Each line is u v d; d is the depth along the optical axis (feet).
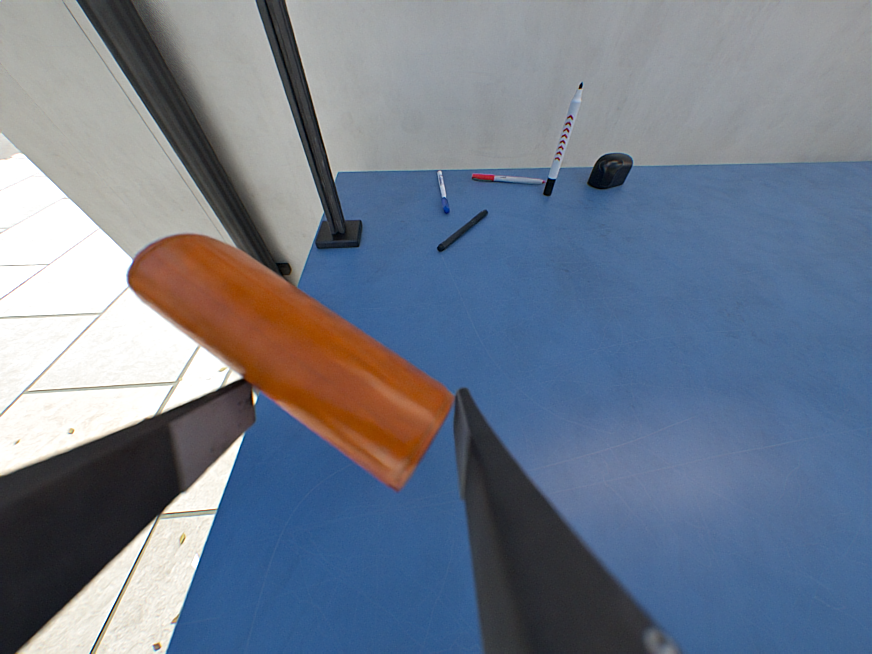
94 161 2.061
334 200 1.174
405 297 1.076
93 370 3.939
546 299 1.084
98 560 0.178
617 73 1.915
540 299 1.084
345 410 0.243
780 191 1.793
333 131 2.039
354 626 0.506
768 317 1.044
